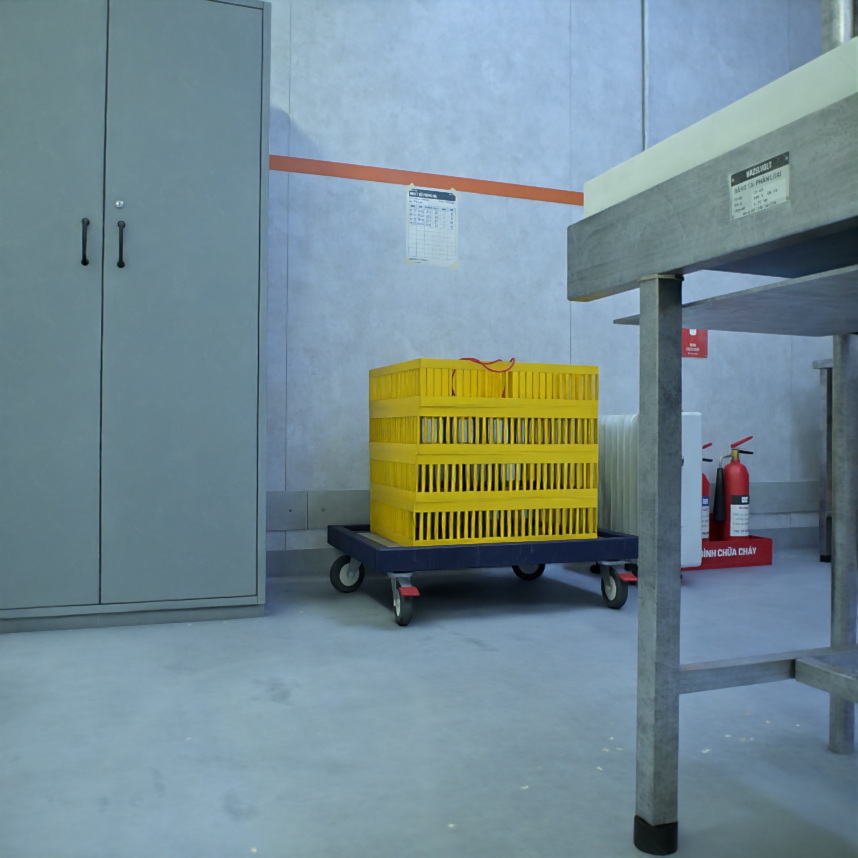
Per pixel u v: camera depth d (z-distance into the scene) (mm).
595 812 1139
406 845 1045
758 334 3607
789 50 3679
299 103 2907
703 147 986
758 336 3607
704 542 3223
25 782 1215
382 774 1266
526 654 1970
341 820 1112
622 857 1015
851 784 1225
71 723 1470
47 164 2150
